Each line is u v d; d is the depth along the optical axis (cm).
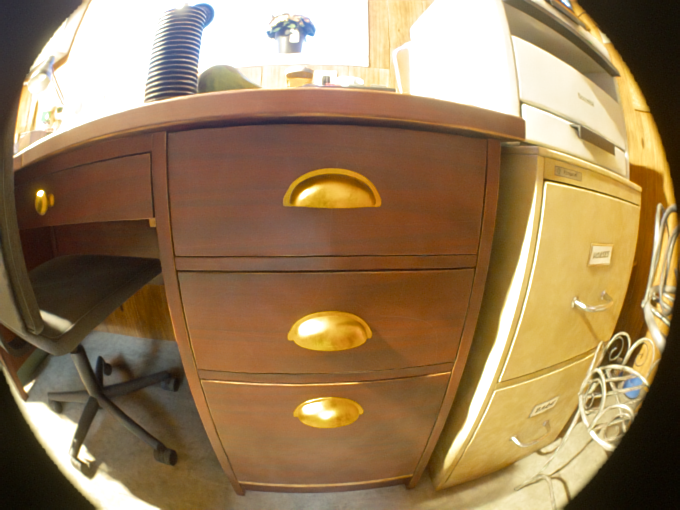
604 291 35.8
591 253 33.1
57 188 27.4
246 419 39.3
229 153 29.0
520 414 42.1
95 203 28.8
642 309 62.1
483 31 31.8
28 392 47.4
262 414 39.1
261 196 30.5
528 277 33.3
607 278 35.4
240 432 40.2
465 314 36.6
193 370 36.2
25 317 23.8
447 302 35.8
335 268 33.6
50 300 36.5
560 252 32.6
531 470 45.1
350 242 32.6
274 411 39.0
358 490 51.3
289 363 36.6
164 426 64.3
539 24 29.8
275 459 42.8
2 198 17.5
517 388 39.3
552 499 21.6
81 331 35.2
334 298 34.4
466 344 38.1
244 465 43.2
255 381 37.4
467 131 28.4
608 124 32.5
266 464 43.2
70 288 44.5
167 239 31.0
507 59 29.7
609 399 55.3
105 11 67.6
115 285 49.8
